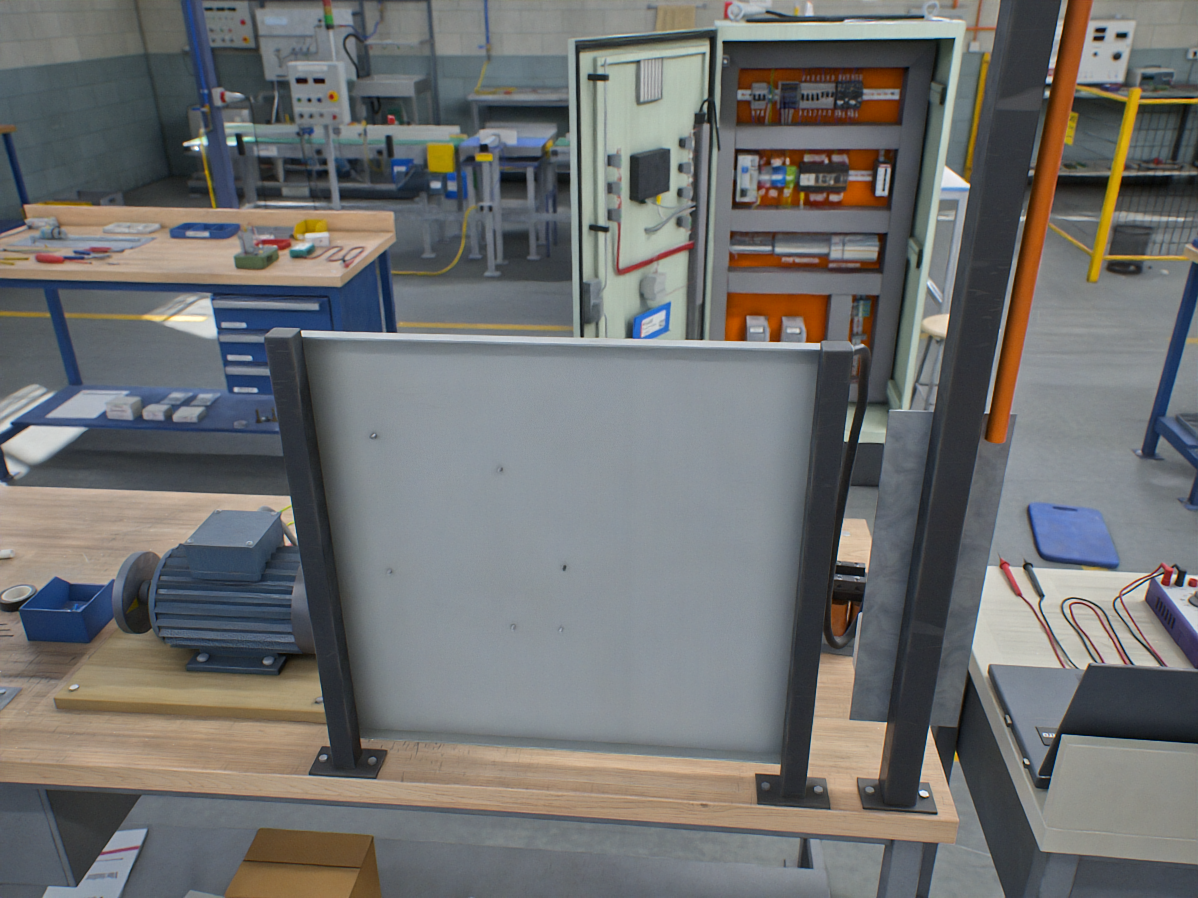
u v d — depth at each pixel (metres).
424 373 1.077
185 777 1.297
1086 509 3.683
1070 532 3.531
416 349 1.066
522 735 1.290
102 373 5.143
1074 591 1.647
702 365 1.042
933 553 1.059
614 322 3.175
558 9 9.349
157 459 4.203
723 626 1.184
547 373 1.063
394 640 1.242
